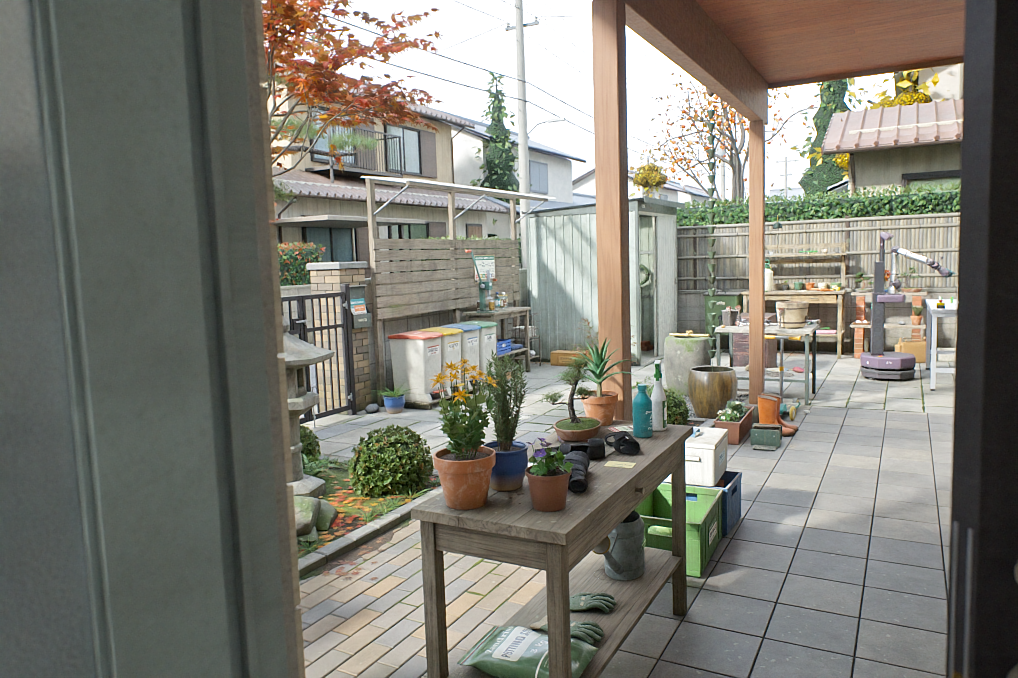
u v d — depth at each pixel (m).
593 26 2.880
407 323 7.818
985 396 0.634
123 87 0.604
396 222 15.811
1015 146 0.615
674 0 3.515
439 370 7.125
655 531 3.293
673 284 10.468
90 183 0.584
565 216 9.461
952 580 0.679
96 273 0.590
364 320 6.911
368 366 7.076
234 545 0.755
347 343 6.728
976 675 0.660
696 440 3.670
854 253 9.654
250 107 0.796
